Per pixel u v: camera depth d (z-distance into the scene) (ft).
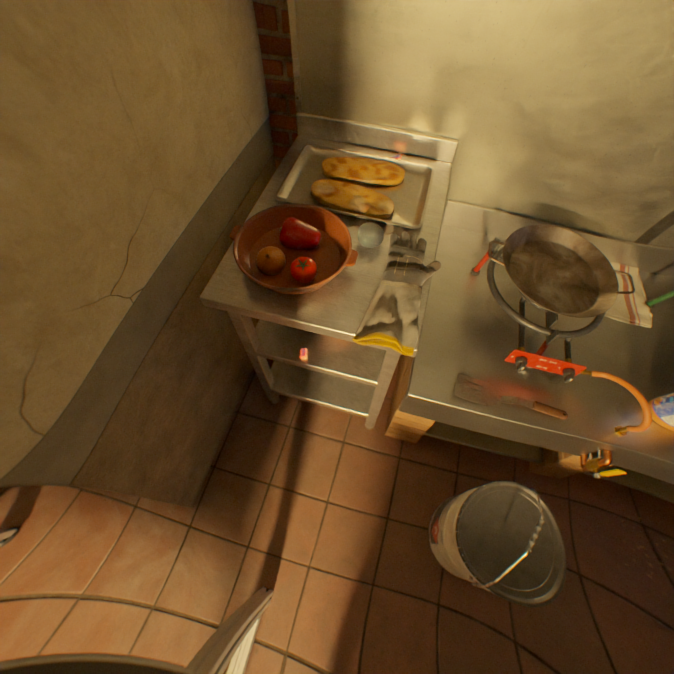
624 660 4.184
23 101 1.708
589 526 4.682
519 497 3.681
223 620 4.075
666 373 3.681
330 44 3.273
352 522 4.667
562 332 3.334
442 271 4.318
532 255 3.671
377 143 3.991
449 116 3.579
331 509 4.744
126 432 2.930
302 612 4.117
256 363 4.195
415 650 3.998
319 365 3.838
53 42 1.805
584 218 4.098
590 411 3.438
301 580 4.289
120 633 4.078
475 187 4.194
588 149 3.448
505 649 4.066
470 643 4.054
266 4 3.179
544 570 3.343
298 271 2.877
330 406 4.851
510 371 3.650
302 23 3.191
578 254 3.701
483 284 4.231
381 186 3.701
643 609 4.382
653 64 2.969
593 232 4.217
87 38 1.918
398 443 5.222
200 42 2.623
